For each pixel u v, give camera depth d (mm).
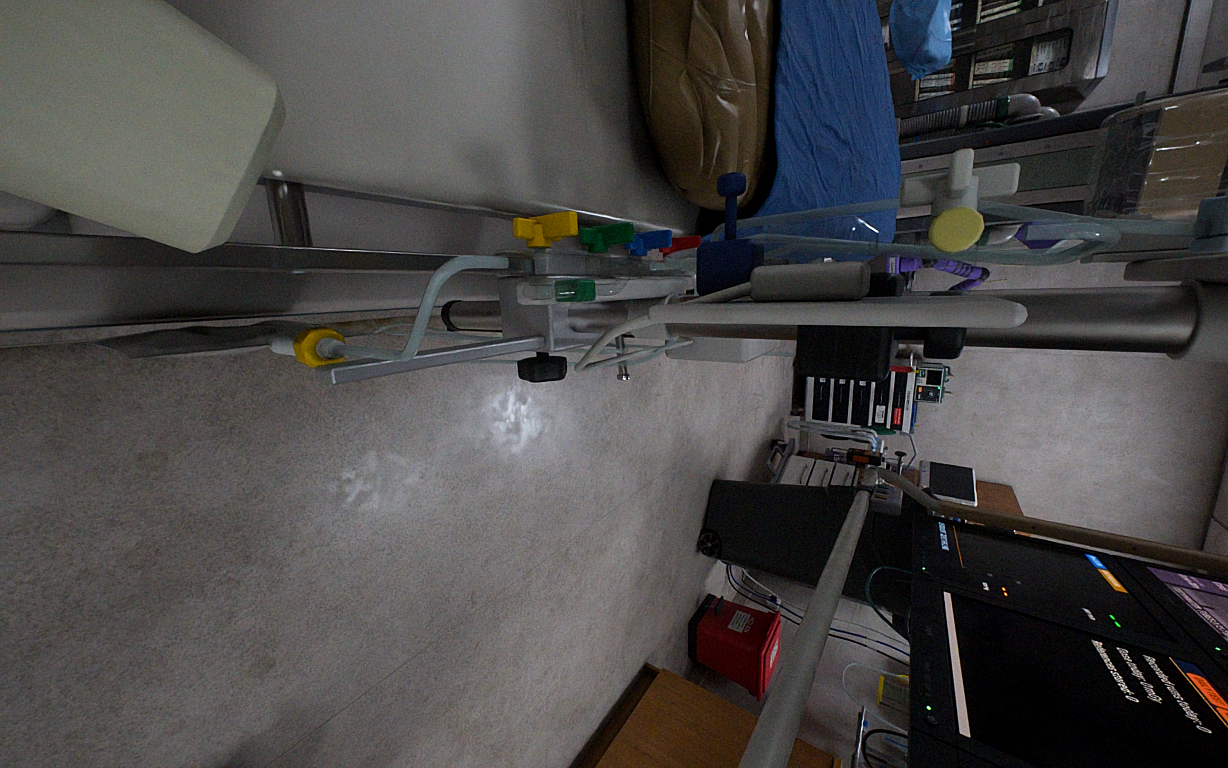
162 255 154
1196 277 153
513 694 1456
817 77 482
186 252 159
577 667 1747
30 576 619
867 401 4023
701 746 1804
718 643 2558
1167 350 159
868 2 736
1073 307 168
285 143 164
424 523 1127
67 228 265
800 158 456
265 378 824
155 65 75
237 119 85
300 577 902
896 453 1262
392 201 242
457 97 220
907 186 127
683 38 302
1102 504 3593
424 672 1166
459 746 1286
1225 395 3128
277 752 895
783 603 3299
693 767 1726
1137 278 196
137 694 719
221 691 810
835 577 645
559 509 1568
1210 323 147
